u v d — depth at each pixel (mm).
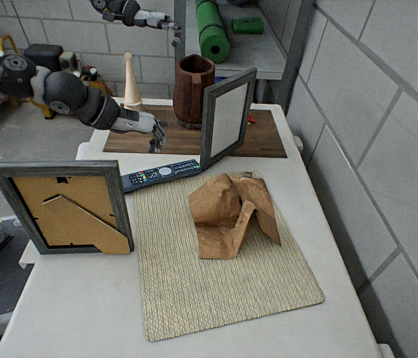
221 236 598
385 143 610
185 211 642
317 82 951
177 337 460
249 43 1331
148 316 477
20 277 1140
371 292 642
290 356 452
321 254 589
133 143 808
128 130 553
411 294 528
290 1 1240
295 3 1179
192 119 842
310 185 736
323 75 909
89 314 477
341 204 779
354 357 456
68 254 552
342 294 531
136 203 650
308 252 591
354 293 535
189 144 822
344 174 768
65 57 2021
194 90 745
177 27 740
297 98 1127
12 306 1060
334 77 839
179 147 809
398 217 566
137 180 672
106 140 813
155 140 631
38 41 2181
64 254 552
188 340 458
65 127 2288
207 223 619
